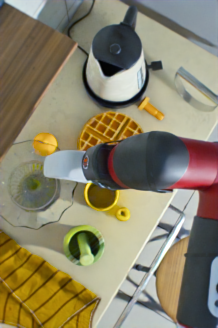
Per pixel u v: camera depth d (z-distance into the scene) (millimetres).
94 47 1234
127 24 1247
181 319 886
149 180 809
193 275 879
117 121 1395
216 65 1467
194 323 868
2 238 1369
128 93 1373
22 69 1016
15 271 1358
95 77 1315
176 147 811
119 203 1401
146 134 827
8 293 1357
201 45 1561
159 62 1421
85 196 1309
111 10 1483
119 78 1268
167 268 1671
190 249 897
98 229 1389
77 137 1425
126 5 1487
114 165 861
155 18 1566
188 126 1438
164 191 878
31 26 1030
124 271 1375
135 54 1233
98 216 1395
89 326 1349
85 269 1373
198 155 838
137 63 1247
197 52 1471
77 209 1396
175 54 1468
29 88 1011
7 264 1365
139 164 807
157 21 1577
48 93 1441
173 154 803
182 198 2173
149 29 1477
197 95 1452
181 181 833
